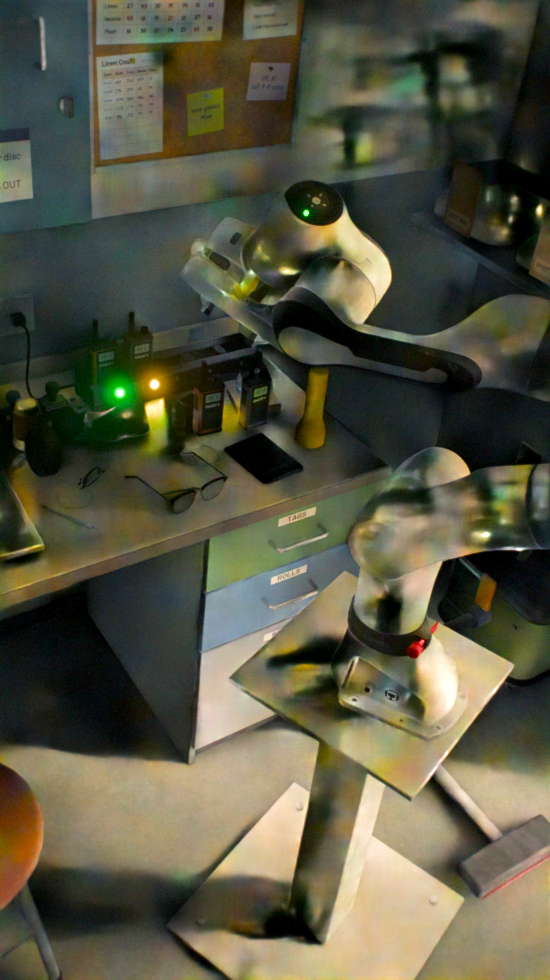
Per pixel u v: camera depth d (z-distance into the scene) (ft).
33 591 5.479
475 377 3.698
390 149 7.781
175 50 6.302
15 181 5.899
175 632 7.036
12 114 5.667
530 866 7.106
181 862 6.924
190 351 7.253
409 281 8.747
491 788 7.660
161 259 7.189
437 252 8.733
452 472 4.573
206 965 6.365
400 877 6.941
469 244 7.779
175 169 6.835
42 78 5.645
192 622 6.711
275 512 6.247
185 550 6.479
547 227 7.089
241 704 7.376
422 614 4.817
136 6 6.005
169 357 7.174
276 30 6.607
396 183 8.015
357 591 4.854
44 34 5.399
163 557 6.846
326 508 6.591
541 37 7.851
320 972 6.355
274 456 6.540
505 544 4.183
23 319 6.674
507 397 9.257
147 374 6.934
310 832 6.006
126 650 8.104
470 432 9.832
